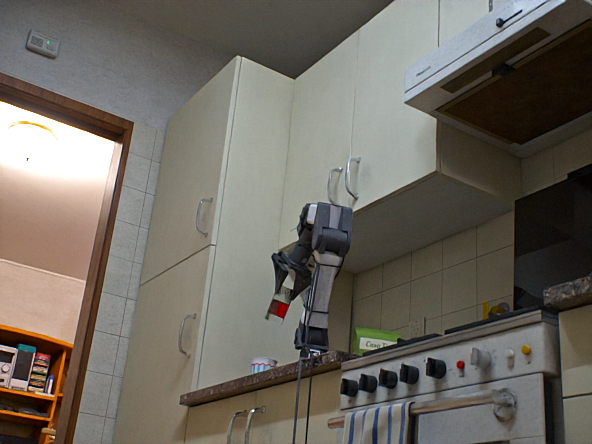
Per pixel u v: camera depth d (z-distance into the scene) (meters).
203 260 2.650
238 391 2.155
